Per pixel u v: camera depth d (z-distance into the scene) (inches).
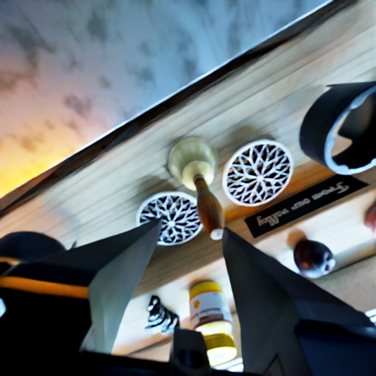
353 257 17.07
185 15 6.55
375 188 10.45
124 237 3.29
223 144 10.78
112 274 2.58
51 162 8.55
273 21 6.95
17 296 2.09
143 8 6.32
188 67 7.35
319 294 2.43
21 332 2.05
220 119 10.03
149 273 13.97
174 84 7.59
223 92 9.37
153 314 11.71
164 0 6.28
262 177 10.42
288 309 2.27
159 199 10.62
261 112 10.12
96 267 2.25
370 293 14.90
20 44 6.38
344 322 2.06
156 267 14.10
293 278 2.75
